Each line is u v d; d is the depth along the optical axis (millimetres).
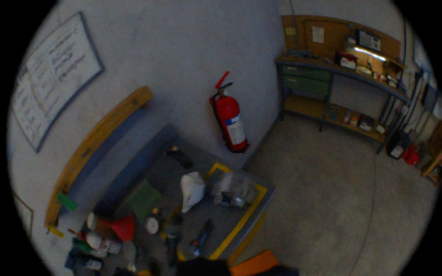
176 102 558
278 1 832
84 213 271
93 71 225
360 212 615
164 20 336
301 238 740
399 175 477
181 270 69
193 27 449
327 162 1119
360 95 999
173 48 436
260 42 893
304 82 1140
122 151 419
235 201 241
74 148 240
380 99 751
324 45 946
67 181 171
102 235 208
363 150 988
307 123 1585
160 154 535
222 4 477
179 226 298
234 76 801
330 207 812
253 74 965
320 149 1255
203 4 406
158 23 326
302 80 1140
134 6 205
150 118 484
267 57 1058
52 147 149
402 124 528
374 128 873
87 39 143
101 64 239
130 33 269
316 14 701
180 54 474
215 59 633
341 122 1135
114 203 384
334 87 1253
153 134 518
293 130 1576
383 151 806
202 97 666
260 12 740
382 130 708
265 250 771
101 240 187
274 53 1149
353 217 629
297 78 1164
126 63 319
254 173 1328
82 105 238
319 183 1011
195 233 277
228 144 793
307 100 1582
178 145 549
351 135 1194
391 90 378
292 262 617
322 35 863
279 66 1203
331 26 690
